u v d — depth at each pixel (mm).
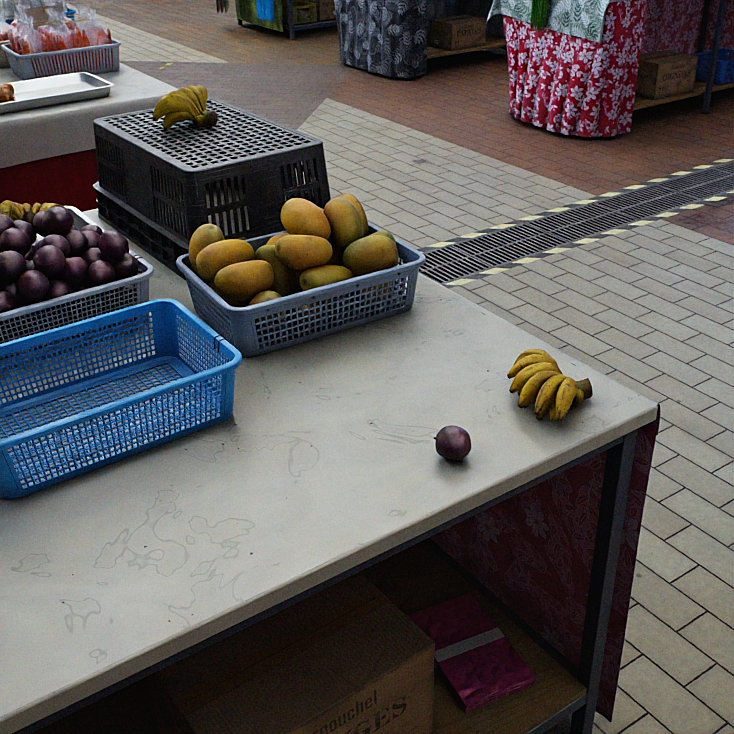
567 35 5757
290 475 1398
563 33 5794
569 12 5674
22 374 1567
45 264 1678
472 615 2038
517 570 2114
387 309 1879
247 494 1359
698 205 4880
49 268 1683
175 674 1598
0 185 3315
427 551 2264
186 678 1590
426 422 1519
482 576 2245
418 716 1720
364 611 1720
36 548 1262
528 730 1820
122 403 1372
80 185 3478
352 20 7725
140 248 2190
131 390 1620
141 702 1880
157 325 1687
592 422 1511
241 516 1315
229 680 1584
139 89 3601
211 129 2173
